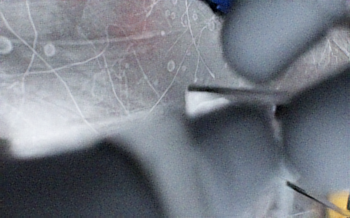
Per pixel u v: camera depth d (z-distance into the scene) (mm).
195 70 187
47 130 149
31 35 141
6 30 137
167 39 175
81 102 155
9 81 139
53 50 146
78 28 150
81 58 153
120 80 164
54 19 145
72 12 148
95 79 157
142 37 167
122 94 165
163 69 176
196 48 186
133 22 164
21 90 142
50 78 147
